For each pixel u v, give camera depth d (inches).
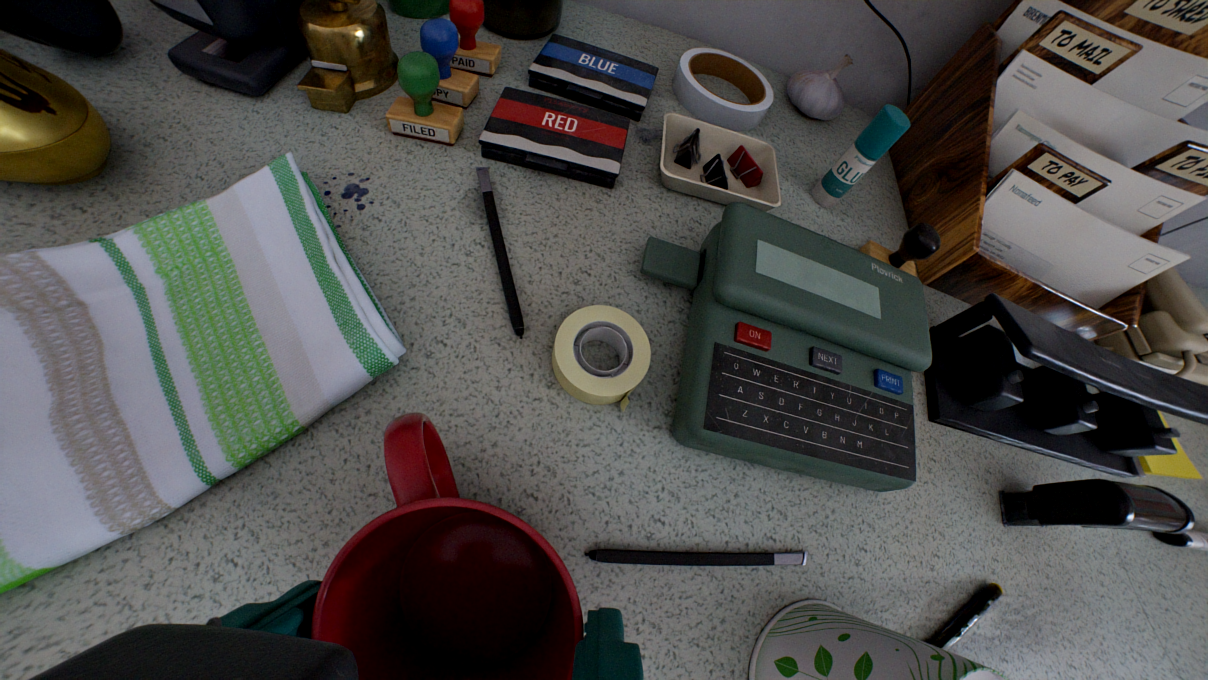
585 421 9.48
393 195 10.39
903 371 10.29
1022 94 12.15
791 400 9.10
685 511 9.26
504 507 8.41
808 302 9.34
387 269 9.63
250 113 10.25
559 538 8.44
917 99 15.46
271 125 10.27
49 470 5.92
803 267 9.68
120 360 6.81
